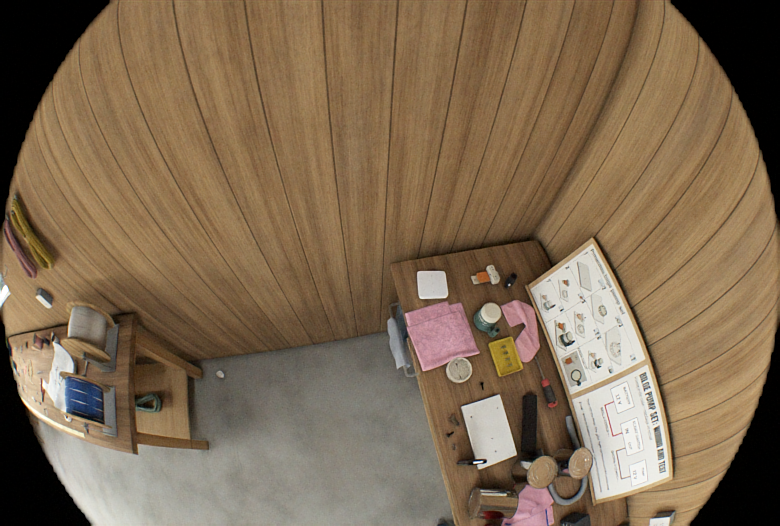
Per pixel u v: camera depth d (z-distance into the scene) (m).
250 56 0.425
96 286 0.804
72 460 0.922
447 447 0.784
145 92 0.383
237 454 1.413
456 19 0.442
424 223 1.024
